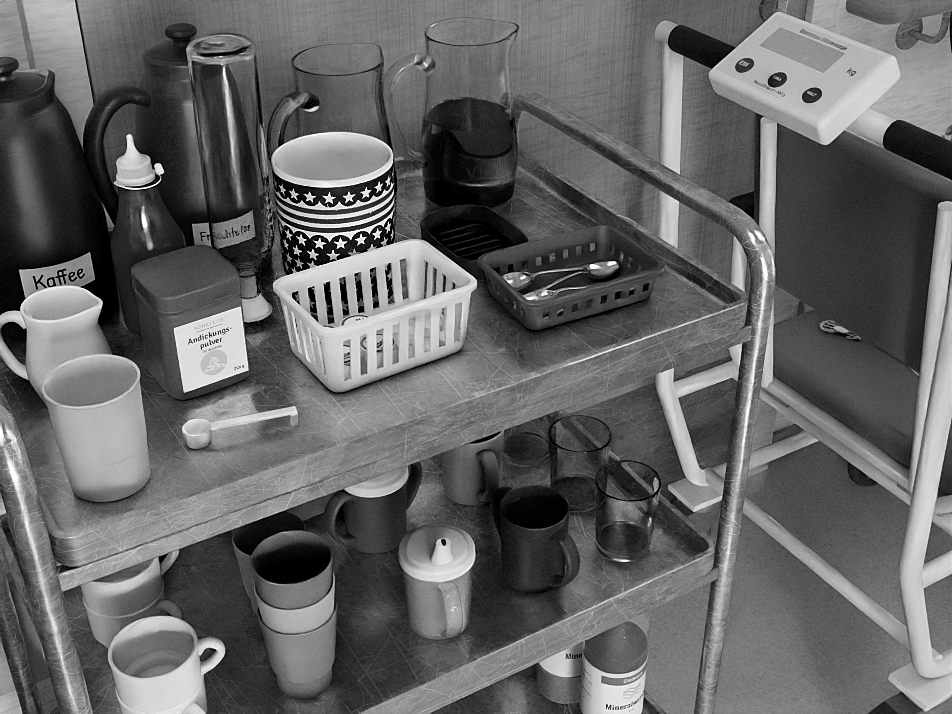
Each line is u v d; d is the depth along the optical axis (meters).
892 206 1.539
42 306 1.110
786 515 2.342
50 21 1.362
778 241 1.767
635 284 1.261
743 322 1.254
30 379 1.101
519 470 1.578
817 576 2.205
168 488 1.034
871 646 2.065
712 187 2.022
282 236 1.239
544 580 1.383
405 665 1.306
